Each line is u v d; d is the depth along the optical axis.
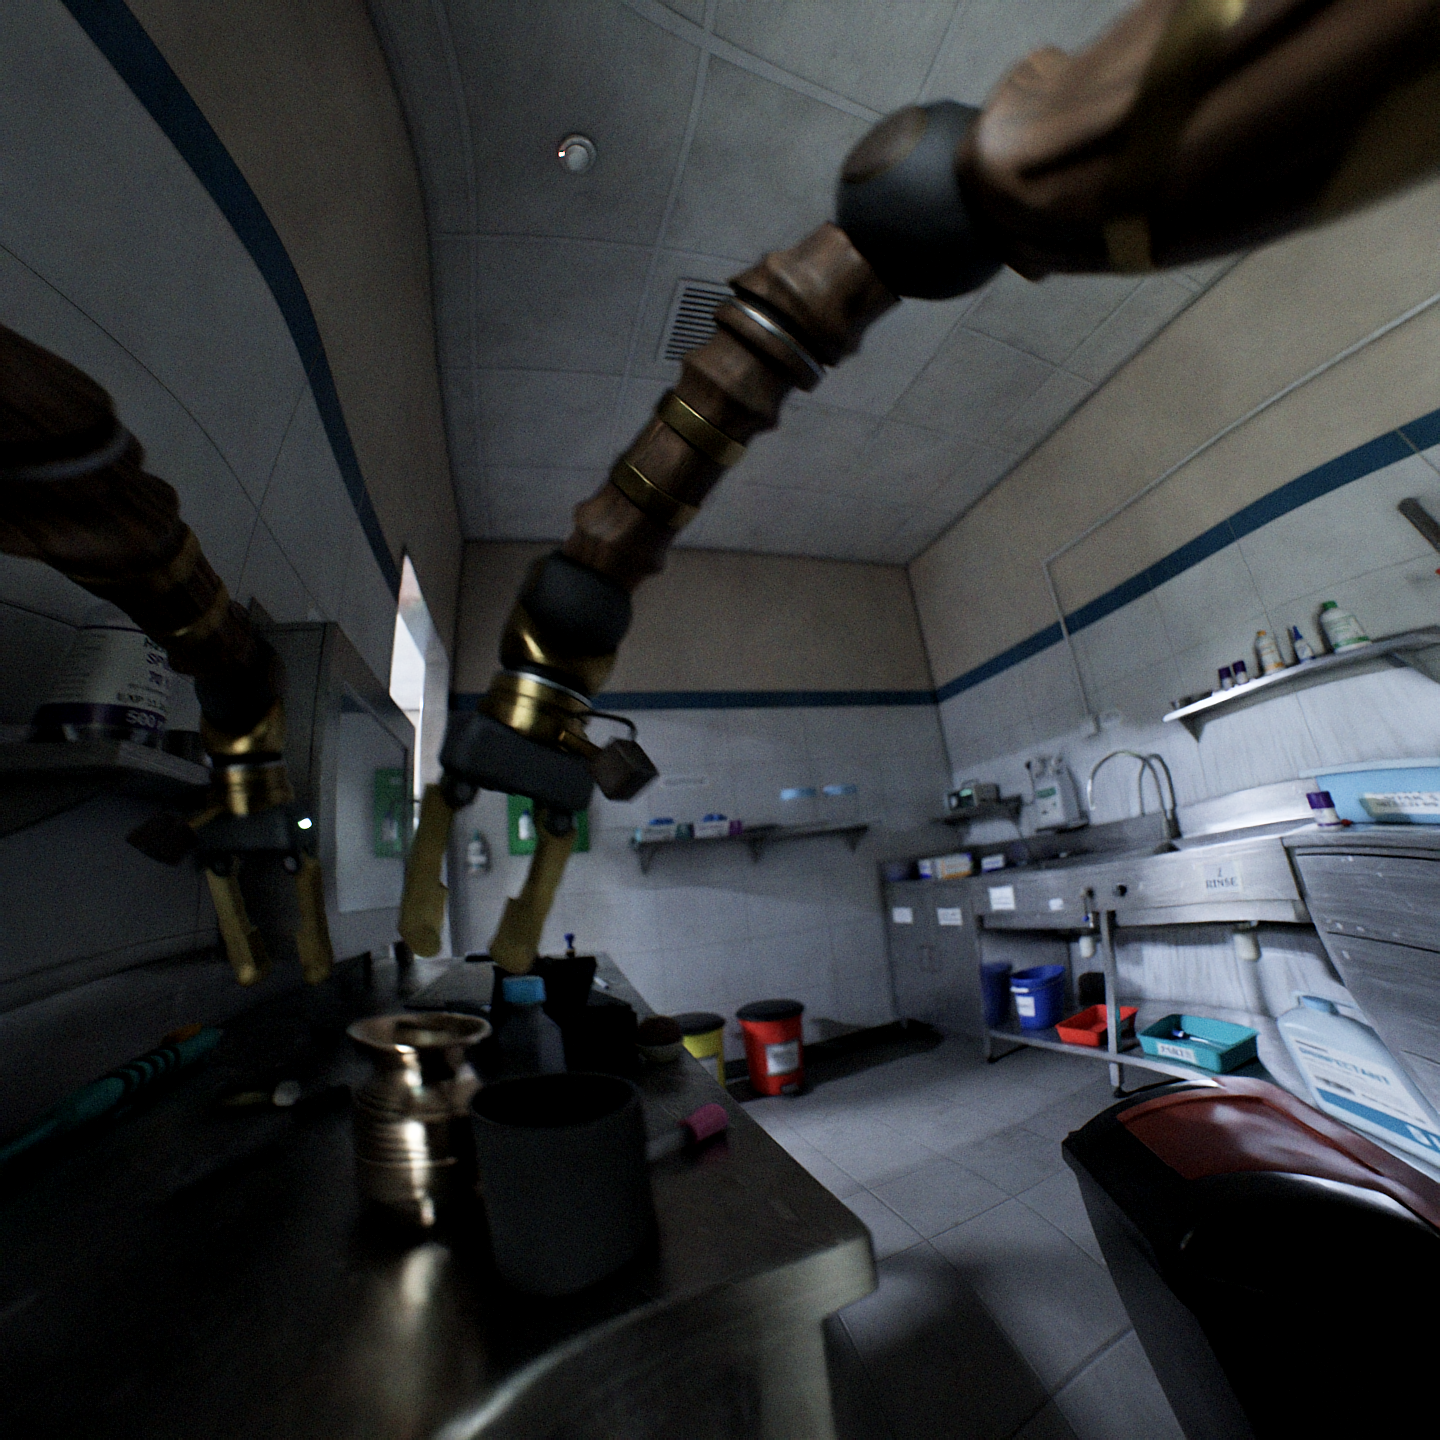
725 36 0.982
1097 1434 0.740
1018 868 2.437
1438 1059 0.910
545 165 1.179
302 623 0.723
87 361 0.394
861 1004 2.780
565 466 2.532
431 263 1.392
